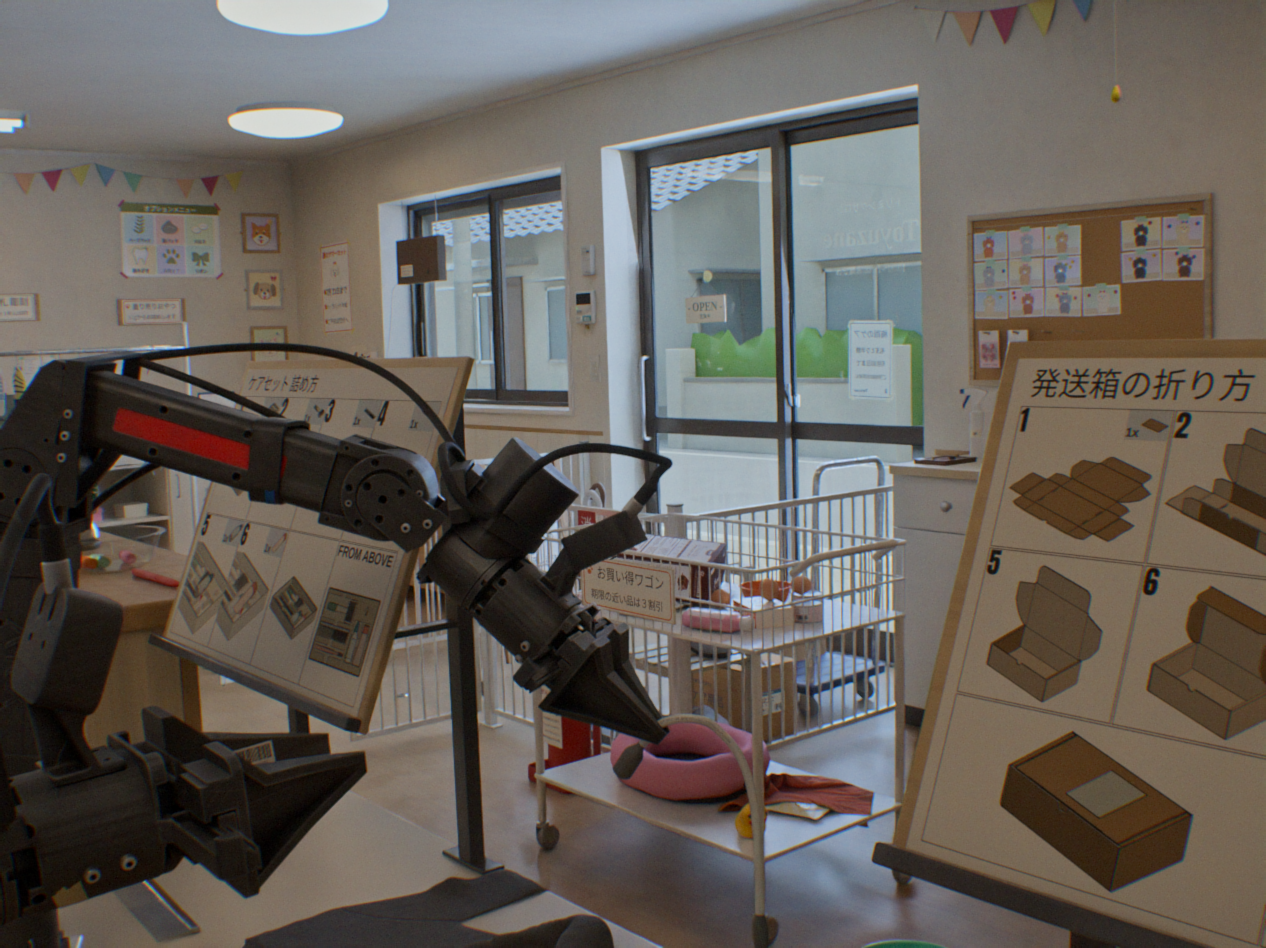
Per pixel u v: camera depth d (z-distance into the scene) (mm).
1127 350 645
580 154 5835
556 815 3537
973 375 4338
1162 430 618
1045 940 2687
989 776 632
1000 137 4189
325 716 1073
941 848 639
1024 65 4094
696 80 5232
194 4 4245
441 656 5399
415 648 5555
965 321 4362
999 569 663
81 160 7184
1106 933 552
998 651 649
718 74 5135
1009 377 693
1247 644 558
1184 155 3720
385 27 4696
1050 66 4024
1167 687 579
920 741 668
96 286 7285
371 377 1213
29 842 492
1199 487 596
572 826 3452
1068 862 589
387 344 7291
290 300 8049
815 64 4753
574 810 3572
